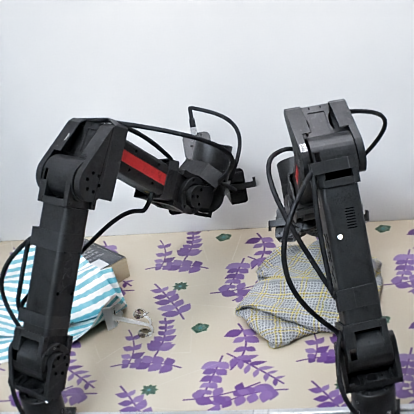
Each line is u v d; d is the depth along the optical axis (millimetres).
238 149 1817
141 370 1730
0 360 1802
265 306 1782
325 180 1430
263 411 1548
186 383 1683
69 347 1554
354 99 1930
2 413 1624
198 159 1773
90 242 1603
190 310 1865
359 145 1434
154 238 2105
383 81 1905
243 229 2087
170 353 1761
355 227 1437
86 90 1993
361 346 1435
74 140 1582
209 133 2002
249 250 2015
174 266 2002
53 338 1531
